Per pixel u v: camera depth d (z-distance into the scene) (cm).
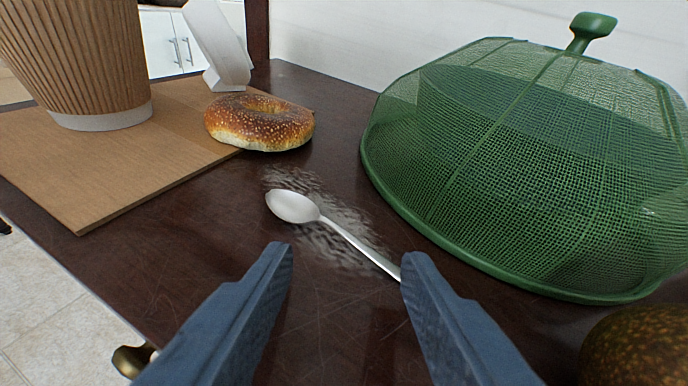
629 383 8.5
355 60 45.1
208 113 21.6
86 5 15.4
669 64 28.6
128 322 11.2
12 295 82.0
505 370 5.8
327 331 12.2
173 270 13.2
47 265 91.5
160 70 121.8
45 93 17.5
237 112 21.2
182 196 17.3
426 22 37.3
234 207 17.4
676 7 26.3
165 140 21.2
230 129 20.7
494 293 15.8
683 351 7.9
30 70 16.3
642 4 27.2
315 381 10.6
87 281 12.0
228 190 18.5
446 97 18.0
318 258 15.4
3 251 92.2
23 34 14.8
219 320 6.6
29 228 13.4
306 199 18.1
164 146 20.6
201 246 14.6
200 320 6.6
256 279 8.7
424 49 39.3
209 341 6.0
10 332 74.6
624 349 9.2
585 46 18.8
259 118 21.2
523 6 31.7
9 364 69.1
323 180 21.6
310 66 49.7
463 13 34.8
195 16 25.1
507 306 15.2
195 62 135.8
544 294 15.9
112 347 76.7
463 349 6.4
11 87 82.5
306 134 23.7
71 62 16.6
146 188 16.7
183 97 28.1
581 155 13.9
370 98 41.0
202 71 36.7
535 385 5.4
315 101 35.5
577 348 13.9
